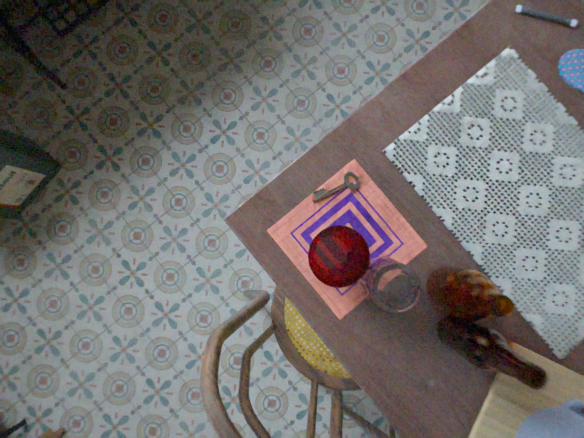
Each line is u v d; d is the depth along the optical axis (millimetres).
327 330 661
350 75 1463
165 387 1400
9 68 1465
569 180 671
